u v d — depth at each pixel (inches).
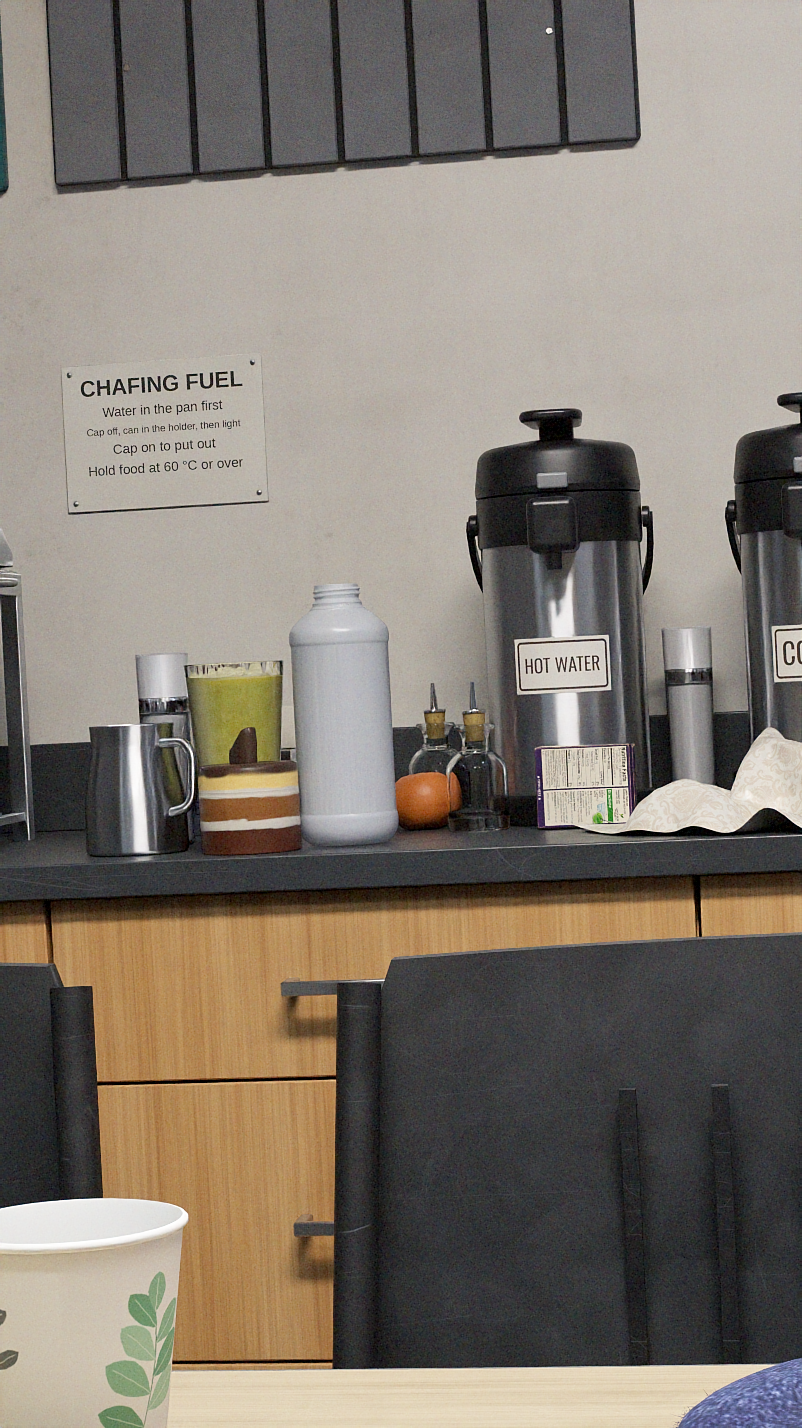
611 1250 55.35
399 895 93.88
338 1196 53.88
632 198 111.78
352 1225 53.65
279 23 113.13
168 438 114.91
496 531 102.85
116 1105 95.63
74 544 115.80
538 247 112.43
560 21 111.69
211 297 114.61
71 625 115.91
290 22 113.06
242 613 114.75
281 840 95.09
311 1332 94.77
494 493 102.84
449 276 113.03
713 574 111.67
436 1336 54.79
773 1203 55.31
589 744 101.99
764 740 96.00
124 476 115.25
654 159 111.60
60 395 115.73
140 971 95.37
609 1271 55.33
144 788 97.03
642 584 106.10
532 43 111.53
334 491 114.01
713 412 111.50
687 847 91.49
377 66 112.55
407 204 113.22
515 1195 55.21
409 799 103.10
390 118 112.52
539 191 112.36
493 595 103.40
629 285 111.89
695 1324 55.30
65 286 115.57
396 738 113.24
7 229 115.90
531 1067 55.38
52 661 116.08
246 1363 95.32
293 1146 94.69
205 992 95.03
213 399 114.57
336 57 113.16
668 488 111.87
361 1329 53.46
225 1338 95.25
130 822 96.91
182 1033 95.20
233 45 113.46
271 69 113.24
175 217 114.75
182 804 97.03
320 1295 94.68
